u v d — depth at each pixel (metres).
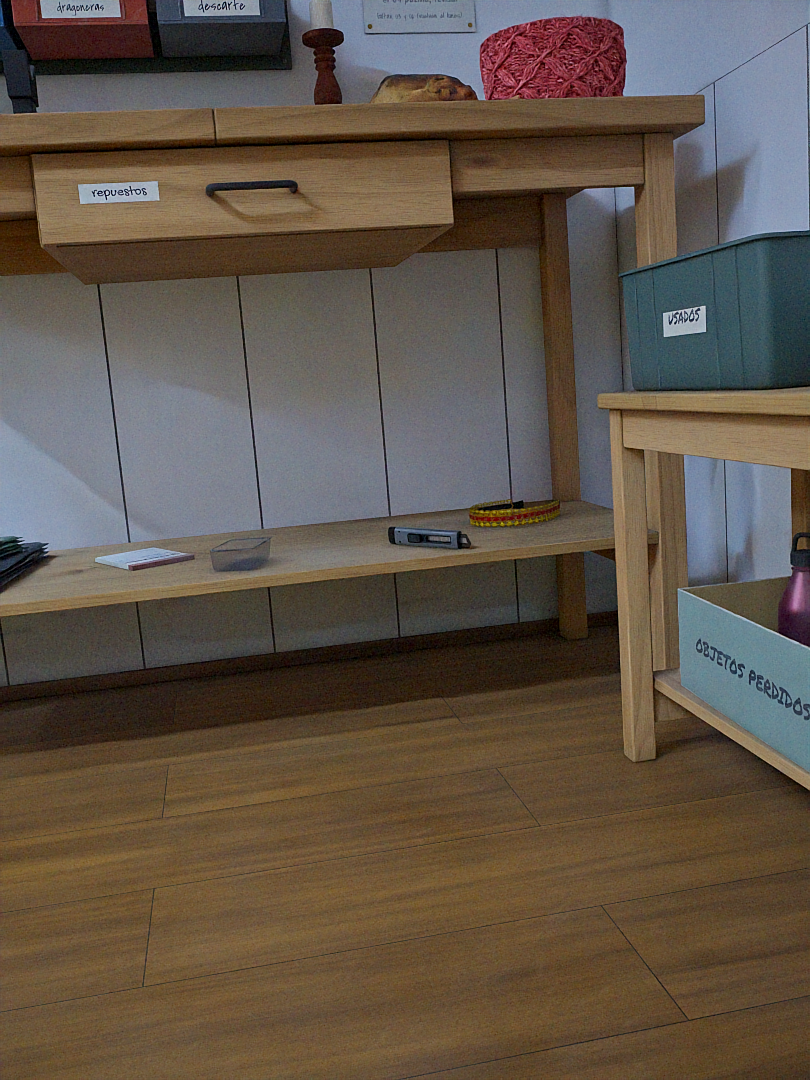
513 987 0.878
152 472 1.860
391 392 1.924
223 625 1.925
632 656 1.326
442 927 0.983
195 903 1.067
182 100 1.779
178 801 1.340
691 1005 0.835
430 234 1.460
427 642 1.995
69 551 1.784
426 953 0.941
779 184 1.406
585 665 1.808
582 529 1.588
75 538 1.850
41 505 1.830
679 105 1.380
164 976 0.936
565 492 1.940
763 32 1.405
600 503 2.036
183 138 1.265
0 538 1.594
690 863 1.070
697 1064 0.764
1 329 1.776
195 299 1.831
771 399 0.901
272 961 0.947
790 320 0.974
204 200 1.305
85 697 1.850
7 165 1.272
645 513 1.301
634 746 1.346
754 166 1.463
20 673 1.865
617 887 1.033
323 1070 0.790
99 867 1.167
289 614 1.947
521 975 0.895
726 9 1.492
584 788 1.281
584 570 1.971
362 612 1.974
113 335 1.813
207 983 0.920
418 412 1.939
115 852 1.203
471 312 1.931
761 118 1.432
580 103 1.354
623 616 1.330
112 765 1.492
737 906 0.979
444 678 1.796
